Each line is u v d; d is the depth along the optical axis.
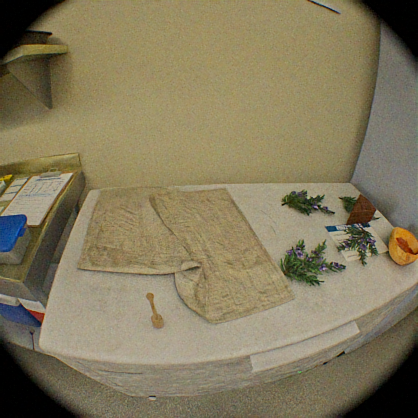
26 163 0.701
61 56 0.523
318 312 0.394
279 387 0.843
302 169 0.955
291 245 0.561
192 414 0.717
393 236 0.501
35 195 0.595
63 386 0.687
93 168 0.799
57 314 0.340
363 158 0.866
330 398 0.723
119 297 0.406
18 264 0.372
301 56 0.660
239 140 0.836
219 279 0.466
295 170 0.952
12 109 0.566
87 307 0.372
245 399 0.797
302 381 0.855
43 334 0.292
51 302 0.358
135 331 0.349
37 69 0.465
